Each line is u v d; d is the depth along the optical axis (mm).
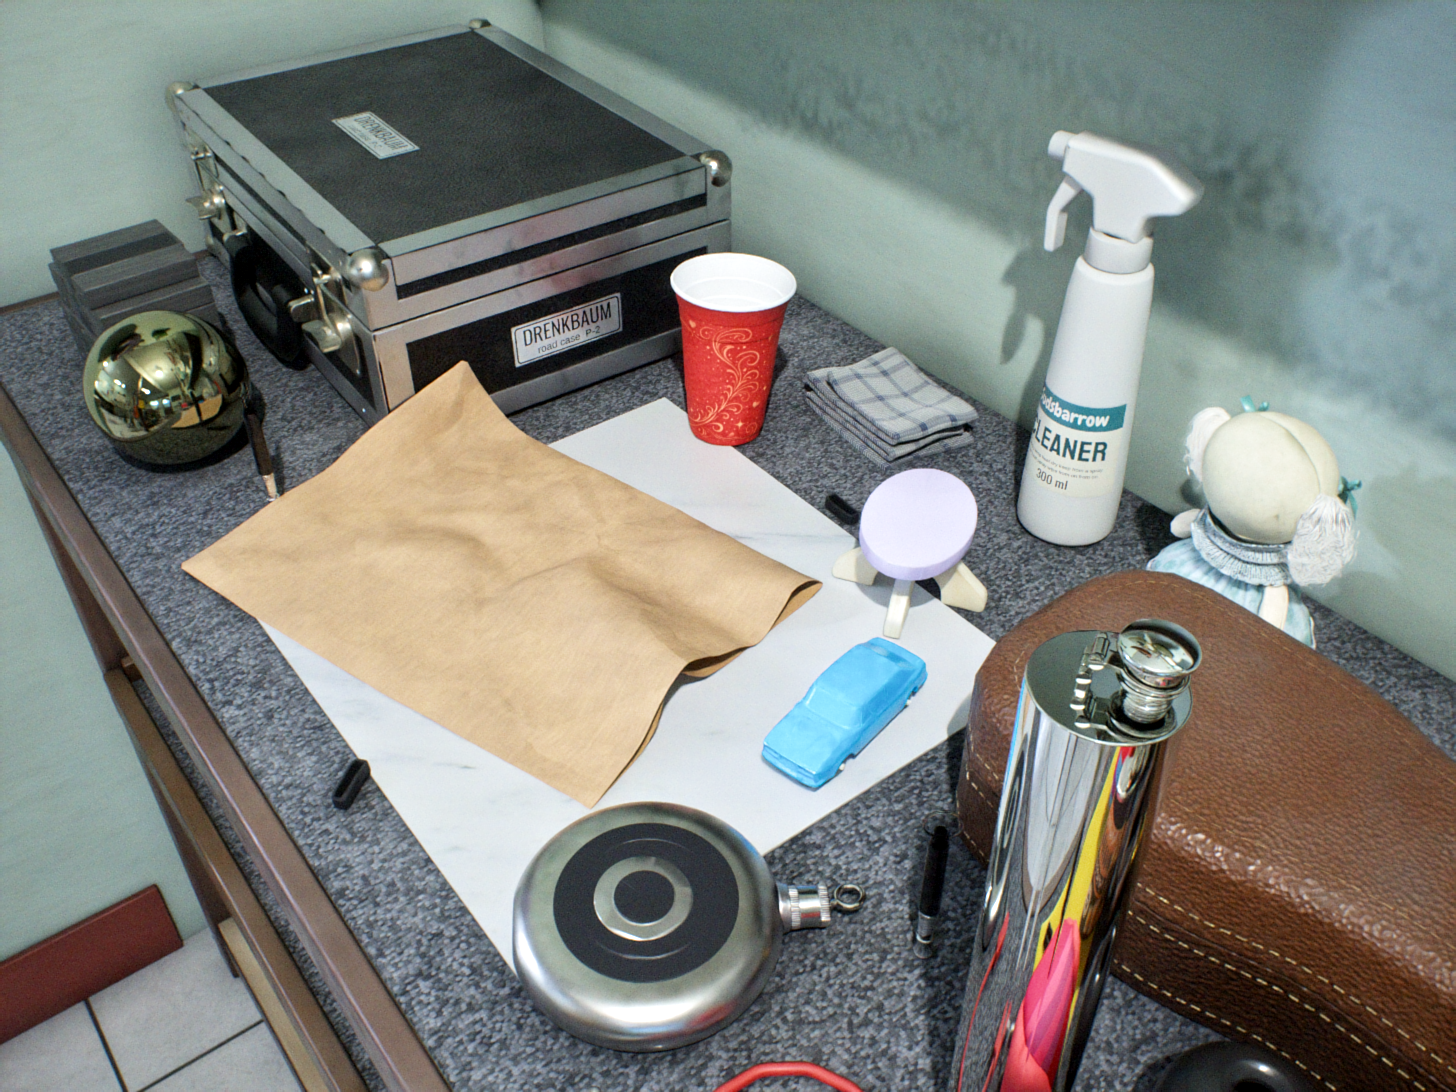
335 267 828
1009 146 823
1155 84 722
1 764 1262
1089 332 717
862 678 664
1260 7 658
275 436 901
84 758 1316
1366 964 478
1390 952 470
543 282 873
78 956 1428
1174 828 510
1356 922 478
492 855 625
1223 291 739
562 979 543
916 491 754
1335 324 692
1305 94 656
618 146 929
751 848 596
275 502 822
